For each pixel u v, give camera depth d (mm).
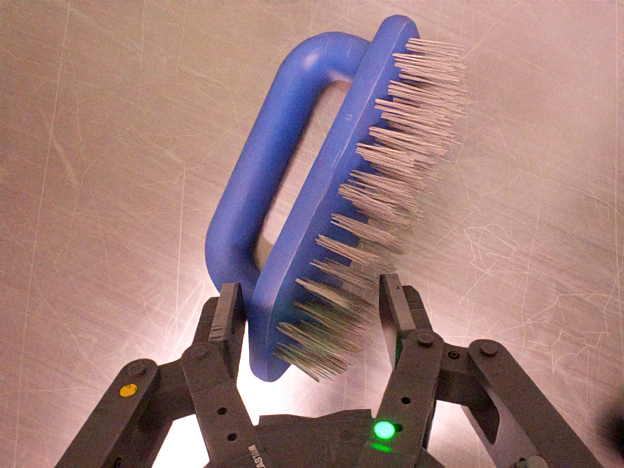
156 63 237
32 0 240
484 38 233
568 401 226
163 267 234
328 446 116
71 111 237
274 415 127
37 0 240
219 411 122
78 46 238
